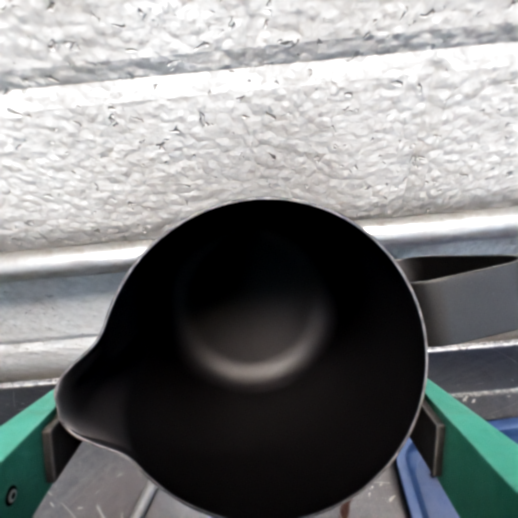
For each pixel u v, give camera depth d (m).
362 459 0.110
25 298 0.283
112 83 0.175
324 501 0.103
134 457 0.098
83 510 0.371
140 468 0.097
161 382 0.157
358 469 0.108
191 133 0.194
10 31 0.156
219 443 0.141
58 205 0.222
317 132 0.197
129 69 0.170
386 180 0.222
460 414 0.097
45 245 0.245
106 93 0.177
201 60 0.169
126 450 0.098
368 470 0.105
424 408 0.104
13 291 0.276
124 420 0.105
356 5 0.156
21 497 0.086
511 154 0.214
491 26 0.165
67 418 0.098
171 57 0.167
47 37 0.158
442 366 0.364
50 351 0.339
